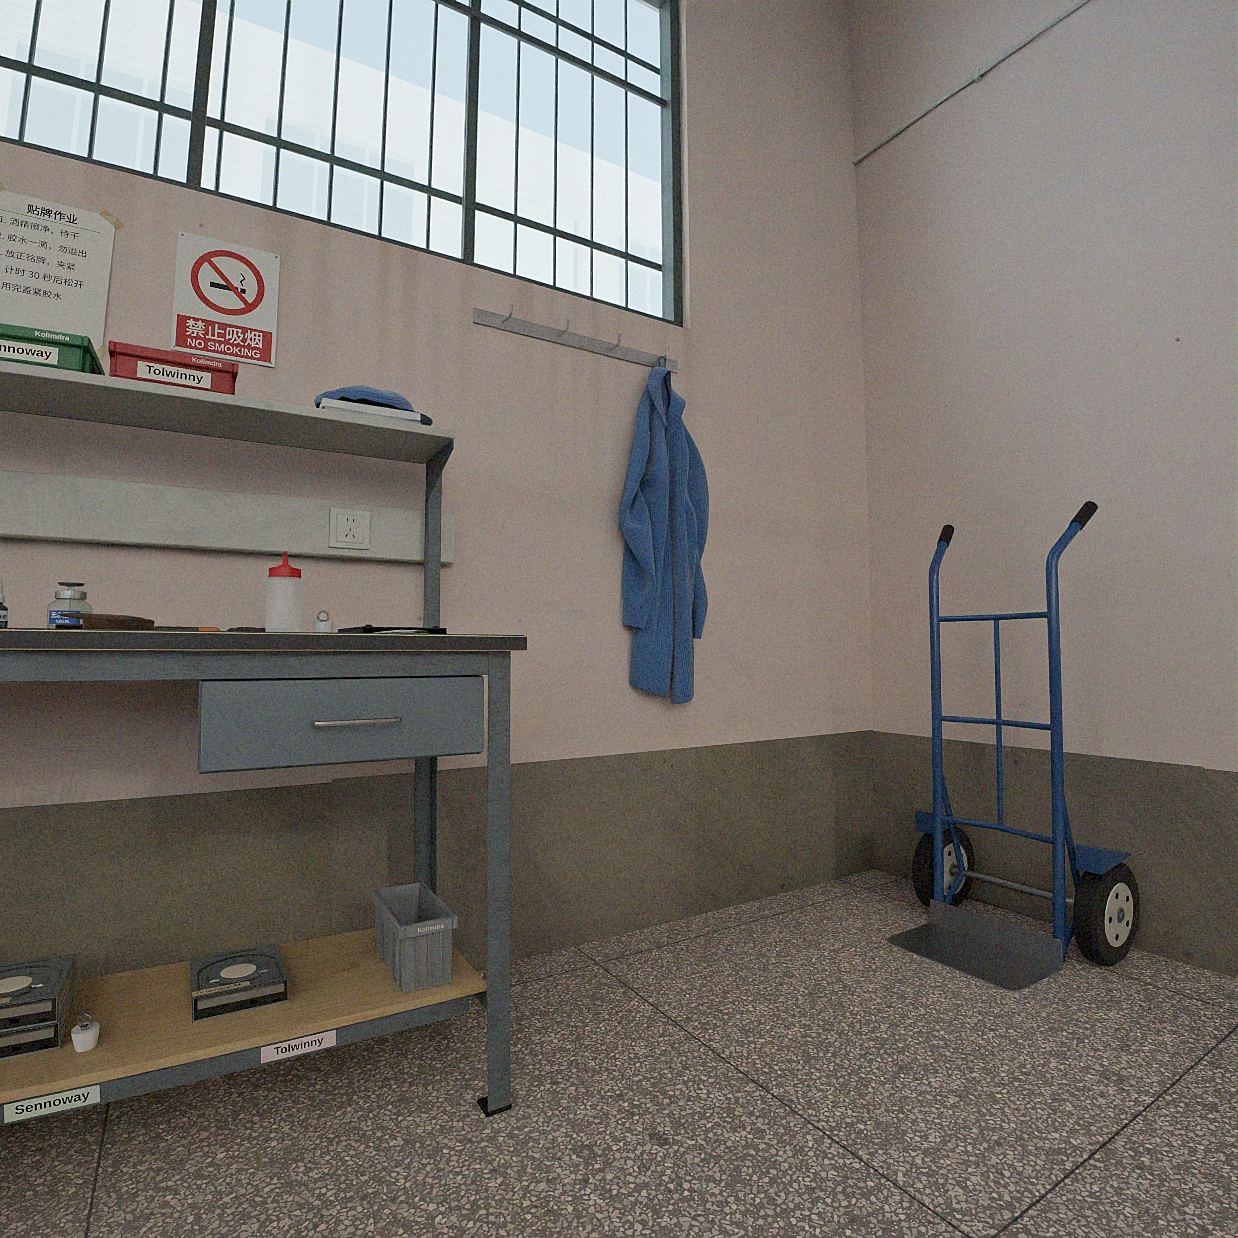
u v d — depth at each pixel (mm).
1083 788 1842
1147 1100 1116
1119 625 1784
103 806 1291
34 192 1272
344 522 1504
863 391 2518
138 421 1266
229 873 1397
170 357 1142
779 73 2379
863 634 2451
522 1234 877
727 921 1961
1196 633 1635
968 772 2131
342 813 1519
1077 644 1873
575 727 1837
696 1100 1161
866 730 2433
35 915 1225
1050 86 1943
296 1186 951
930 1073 1223
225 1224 877
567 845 1802
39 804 1242
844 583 2411
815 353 2393
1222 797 1574
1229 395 1584
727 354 2179
